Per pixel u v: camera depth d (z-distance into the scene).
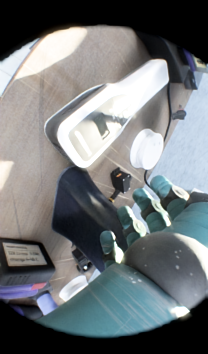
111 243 0.107
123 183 0.272
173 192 0.083
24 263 0.175
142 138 0.306
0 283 0.143
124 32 0.179
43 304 0.224
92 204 0.180
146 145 0.295
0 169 0.157
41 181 0.202
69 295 0.364
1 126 0.140
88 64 0.173
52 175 0.210
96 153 0.176
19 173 0.175
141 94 0.181
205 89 0.403
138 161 0.323
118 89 0.159
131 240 0.101
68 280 0.377
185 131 0.419
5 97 0.131
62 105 0.176
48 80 0.151
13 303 0.262
